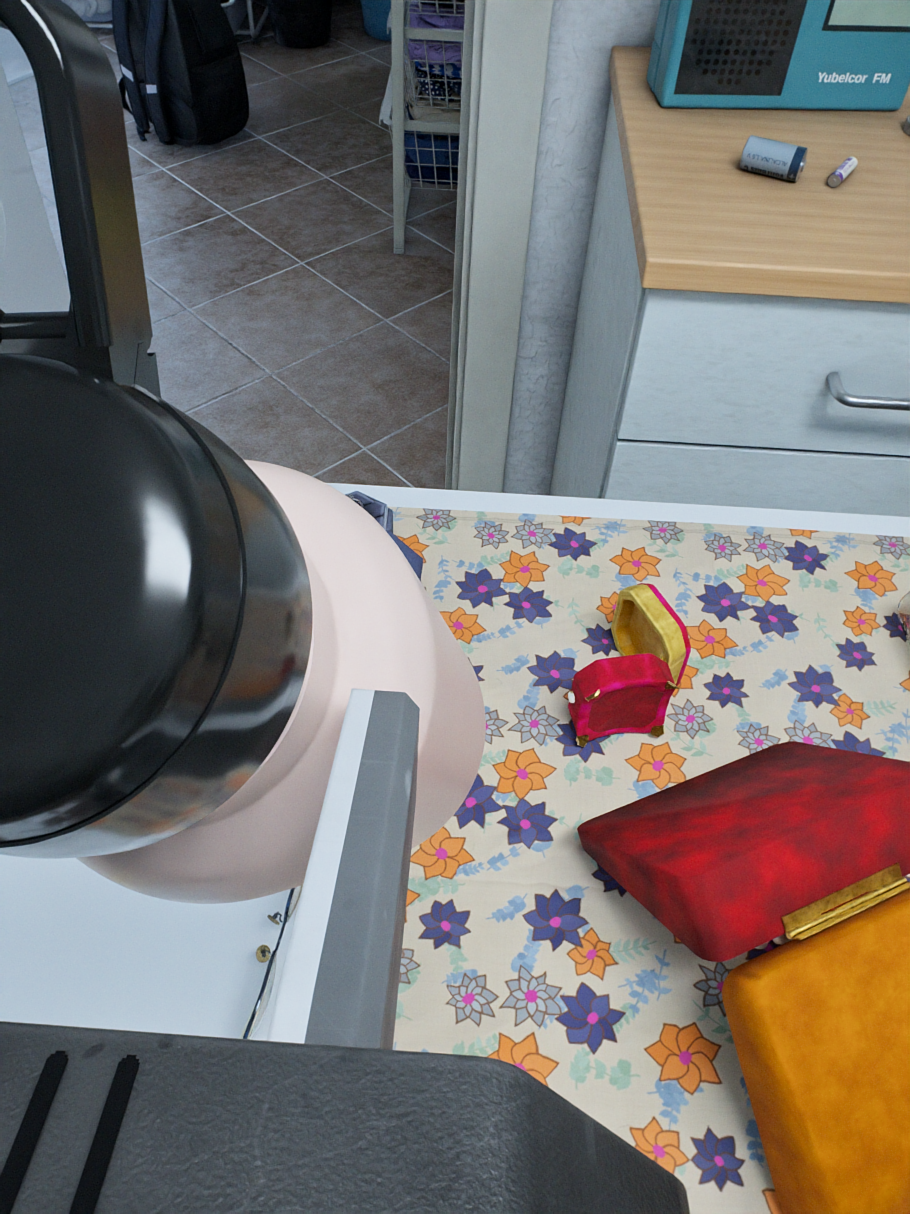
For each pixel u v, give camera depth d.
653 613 0.539
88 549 0.083
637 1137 0.418
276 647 0.096
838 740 0.555
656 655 0.563
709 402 0.810
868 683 0.583
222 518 0.089
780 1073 0.359
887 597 0.629
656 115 0.865
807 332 0.753
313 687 0.120
